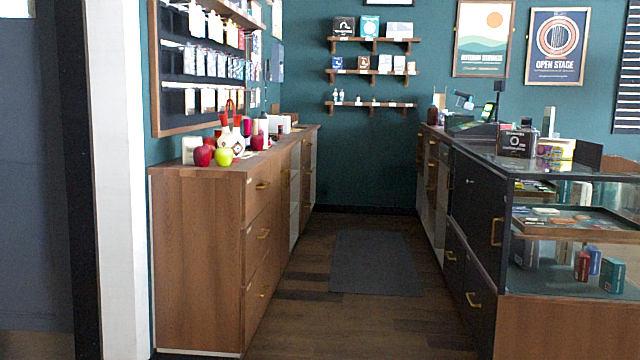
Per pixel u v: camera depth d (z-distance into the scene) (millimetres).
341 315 2827
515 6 4754
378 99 5016
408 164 5094
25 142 2012
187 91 2129
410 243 4227
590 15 4706
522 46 4806
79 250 1960
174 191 2066
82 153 1893
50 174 2024
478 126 3208
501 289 1951
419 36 4880
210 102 2438
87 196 1919
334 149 5141
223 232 2075
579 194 2395
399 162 5099
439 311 2914
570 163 4941
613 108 4821
